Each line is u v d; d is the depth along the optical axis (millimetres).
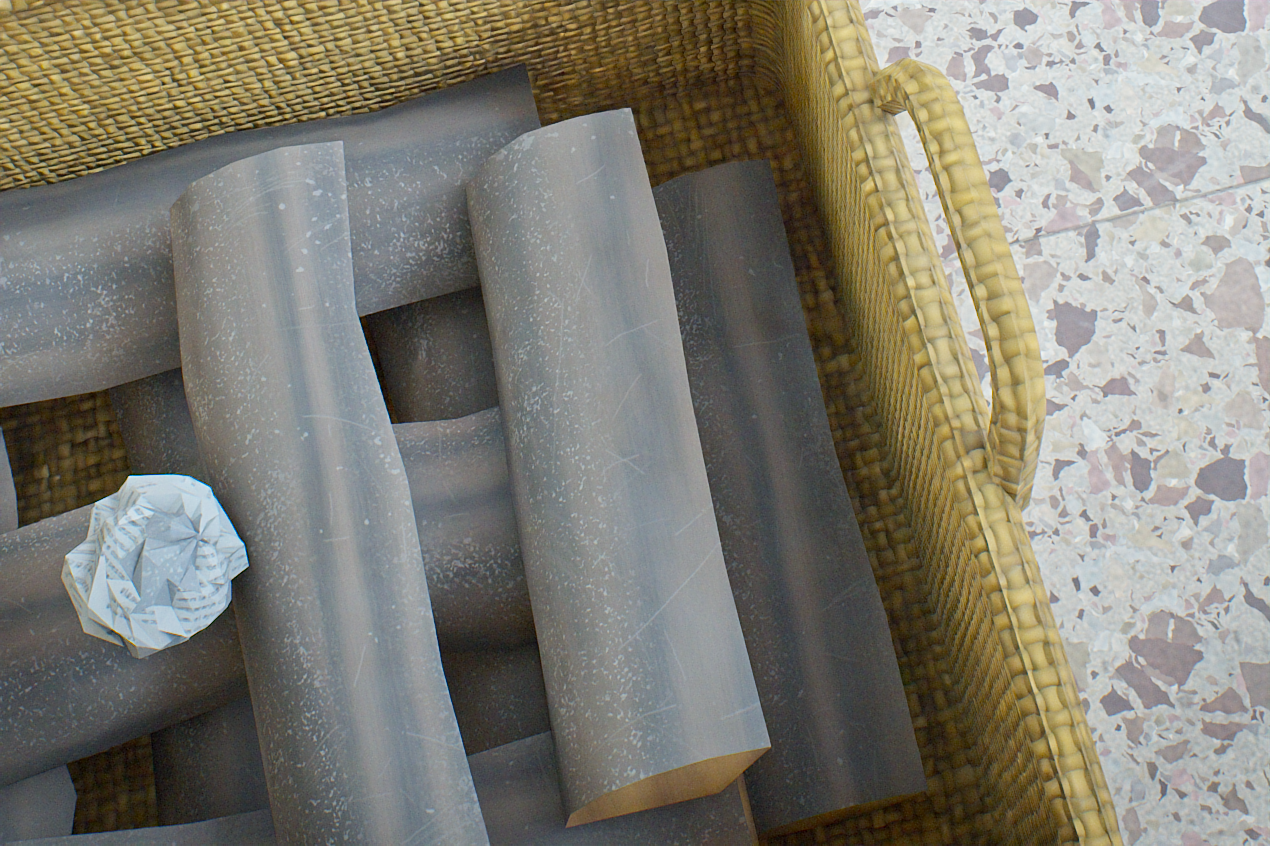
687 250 903
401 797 710
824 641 821
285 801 733
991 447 648
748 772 823
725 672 706
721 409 867
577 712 722
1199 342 951
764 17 911
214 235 797
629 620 719
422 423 831
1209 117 997
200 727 832
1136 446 934
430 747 719
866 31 734
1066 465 932
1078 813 612
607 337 767
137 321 849
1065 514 923
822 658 818
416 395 892
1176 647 896
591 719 716
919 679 863
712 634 712
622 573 726
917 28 1026
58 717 795
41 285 847
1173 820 868
